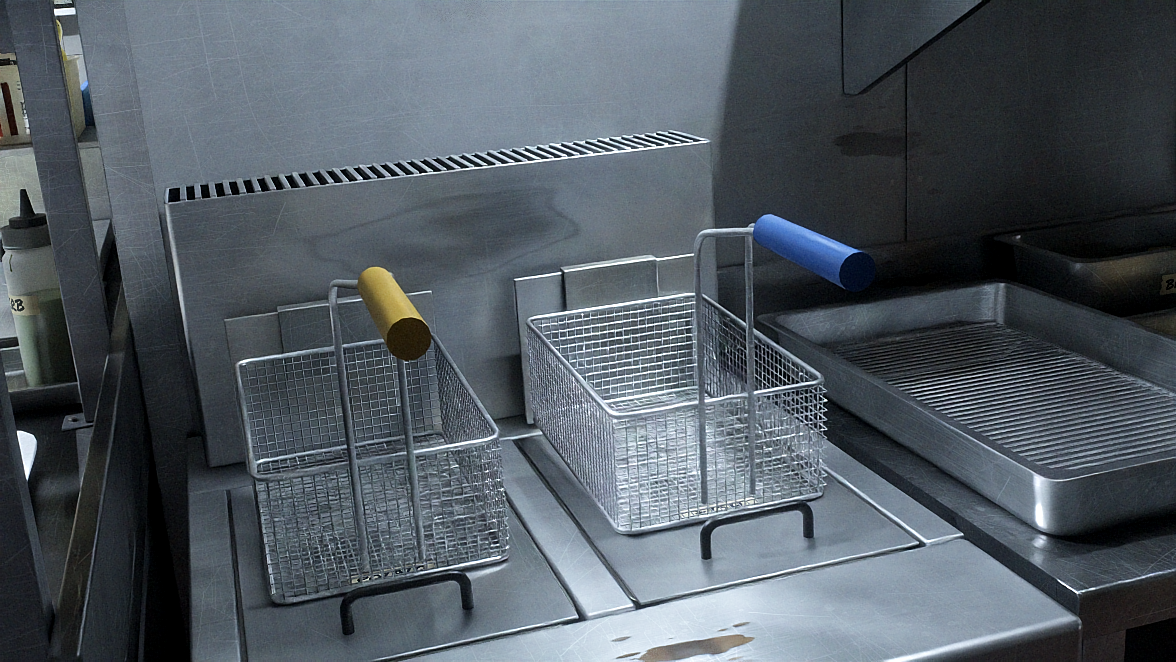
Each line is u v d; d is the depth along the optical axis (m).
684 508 1.092
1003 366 1.322
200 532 1.119
